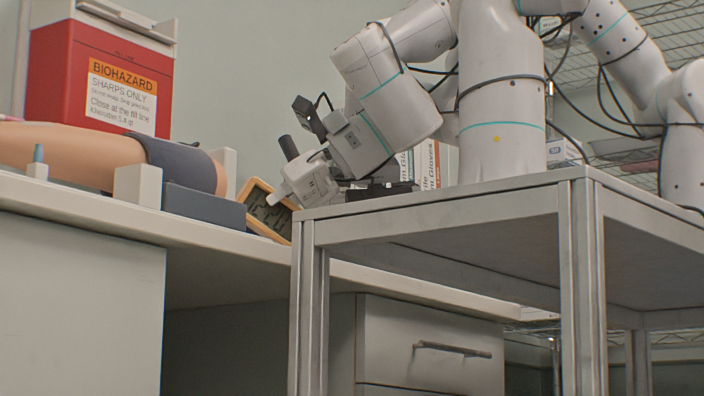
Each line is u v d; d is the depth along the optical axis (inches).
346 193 87.96
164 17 101.89
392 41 80.96
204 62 105.17
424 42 81.78
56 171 66.36
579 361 56.20
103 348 61.78
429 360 85.41
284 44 114.41
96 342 61.46
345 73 81.33
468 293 88.14
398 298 83.58
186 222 65.79
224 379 86.34
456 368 88.08
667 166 91.55
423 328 85.31
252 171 108.43
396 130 81.32
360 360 79.58
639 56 93.88
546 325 131.91
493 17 69.23
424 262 75.72
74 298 60.68
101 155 67.86
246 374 85.19
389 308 82.31
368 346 79.86
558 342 144.27
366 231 65.13
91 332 61.28
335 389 80.28
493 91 68.16
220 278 76.72
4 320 57.16
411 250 74.77
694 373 134.63
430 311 86.29
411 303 85.74
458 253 76.61
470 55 69.50
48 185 58.62
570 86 151.07
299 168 82.38
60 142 65.68
